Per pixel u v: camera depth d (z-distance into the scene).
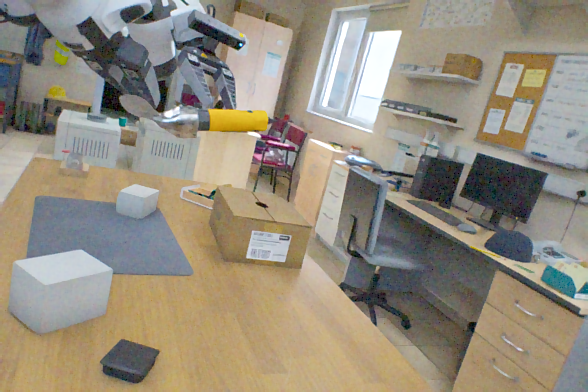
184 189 1.464
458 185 3.295
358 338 0.868
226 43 0.953
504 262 2.010
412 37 4.044
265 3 6.216
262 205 1.320
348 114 5.133
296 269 1.121
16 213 1.029
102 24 0.567
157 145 2.500
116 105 9.012
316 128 5.551
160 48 1.019
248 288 0.953
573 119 2.555
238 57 5.891
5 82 4.907
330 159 4.386
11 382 0.548
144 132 2.492
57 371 0.585
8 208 1.044
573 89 2.578
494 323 2.032
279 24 6.033
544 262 2.169
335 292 1.047
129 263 0.922
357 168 2.768
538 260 2.140
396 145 4.030
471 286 2.971
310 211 4.623
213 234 1.211
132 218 1.171
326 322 0.896
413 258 2.744
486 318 2.075
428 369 2.454
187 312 0.803
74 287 0.666
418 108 3.574
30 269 0.653
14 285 0.665
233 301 0.883
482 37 3.283
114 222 1.114
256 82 6.072
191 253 1.056
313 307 0.944
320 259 3.677
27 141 4.981
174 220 1.244
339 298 1.021
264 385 0.663
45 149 4.846
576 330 1.697
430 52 3.790
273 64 6.082
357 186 2.685
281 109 6.719
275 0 6.252
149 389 0.597
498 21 3.166
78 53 0.655
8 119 5.535
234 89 0.943
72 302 0.671
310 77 5.924
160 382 0.615
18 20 1.126
